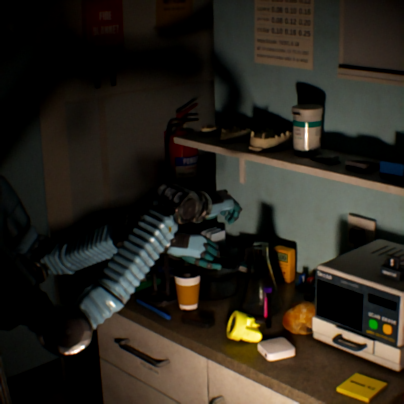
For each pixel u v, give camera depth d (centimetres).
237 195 233.3
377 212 197.7
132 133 341.8
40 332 137.1
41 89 303.4
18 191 306.3
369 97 192.2
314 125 194.3
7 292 132.5
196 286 195.1
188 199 150.1
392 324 162.5
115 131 335.0
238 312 180.2
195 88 363.0
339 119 200.3
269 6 208.7
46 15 298.3
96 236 174.2
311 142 195.3
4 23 144.6
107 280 143.3
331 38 196.6
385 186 171.8
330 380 163.3
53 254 181.6
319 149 197.7
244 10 215.8
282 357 172.8
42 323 136.7
